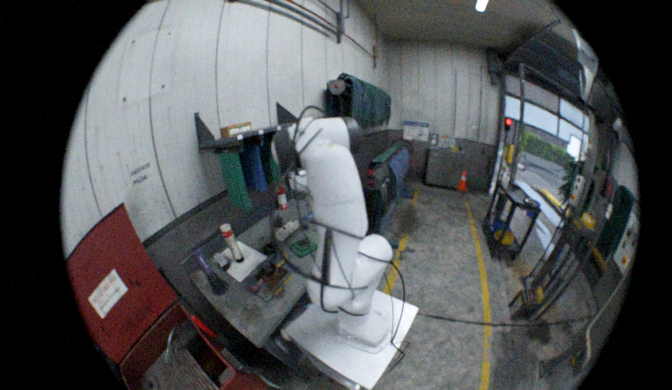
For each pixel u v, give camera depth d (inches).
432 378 33.09
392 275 72.67
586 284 30.06
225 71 26.10
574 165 39.88
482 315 48.49
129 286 11.72
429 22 72.59
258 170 33.25
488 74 97.13
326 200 12.85
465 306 54.04
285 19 32.14
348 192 12.96
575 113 52.95
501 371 26.07
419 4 52.55
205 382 13.09
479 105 116.64
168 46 10.22
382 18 78.49
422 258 80.23
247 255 34.58
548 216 101.36
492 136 123.65
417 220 109.15
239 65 28.55
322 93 62.27
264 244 38.13
